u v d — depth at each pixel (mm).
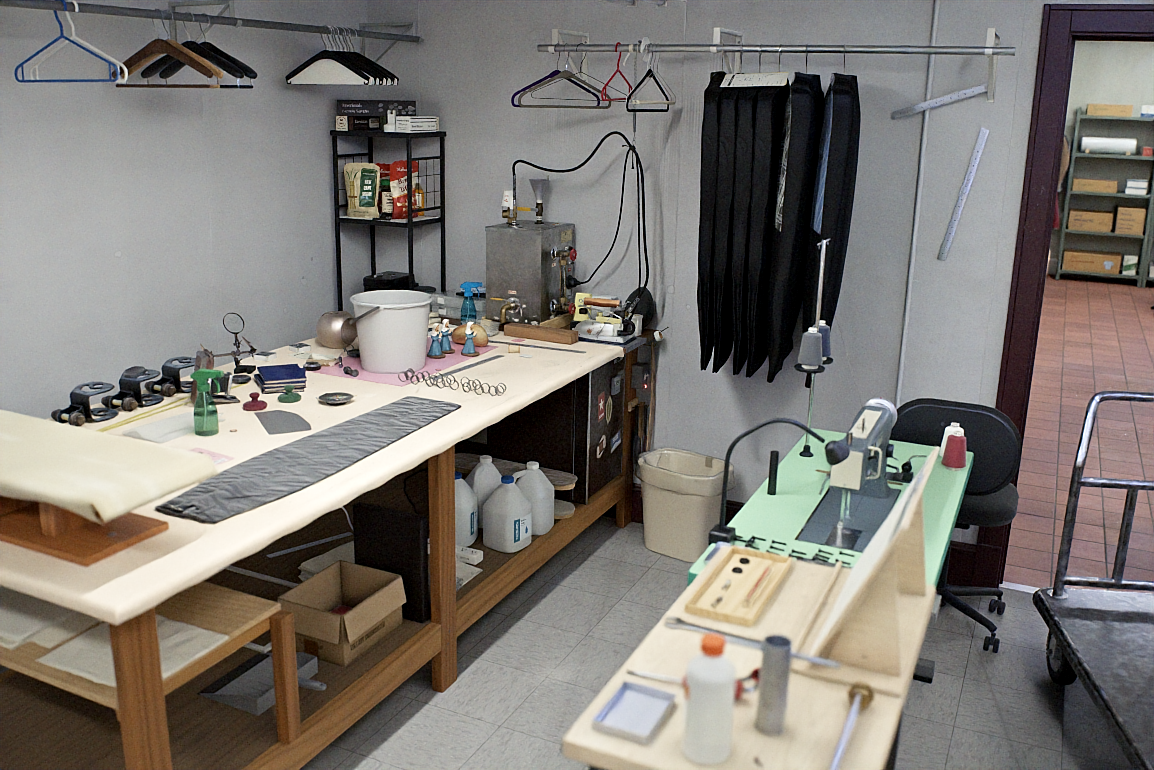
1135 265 10992
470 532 3700
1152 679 2805
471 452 4690
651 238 4250
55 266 3319
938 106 3665
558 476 4006
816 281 3419
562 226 4223
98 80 2868
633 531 4468
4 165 3105
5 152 3102
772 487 2820
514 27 4298
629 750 1537
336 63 3931
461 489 3683
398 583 3092
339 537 3756
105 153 3437
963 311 3787
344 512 3985
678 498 4118
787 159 3368
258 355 3648
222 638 2331
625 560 4185
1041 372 7306
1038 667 3422
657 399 4402
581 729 1586
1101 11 3367
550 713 3127
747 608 1971
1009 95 3558
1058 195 11357
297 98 4260
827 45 3490
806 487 2891
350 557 3466
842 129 3272
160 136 3639
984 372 3803
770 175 3427
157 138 3628
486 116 4447
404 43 4539
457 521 3671
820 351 2997
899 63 3689
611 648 3508
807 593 2044
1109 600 3264
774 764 1509
